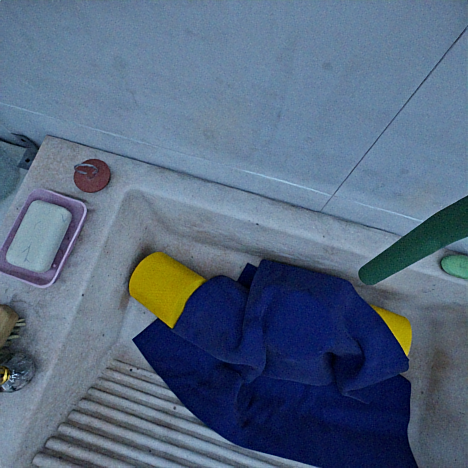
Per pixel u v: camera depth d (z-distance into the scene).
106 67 0.299
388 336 0.510
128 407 0.499
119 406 0.499
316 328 0.469
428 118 0.241
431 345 0.582
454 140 0.254
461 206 0.176
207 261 0.638
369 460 0.507
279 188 0.436
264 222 0.463
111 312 0.539
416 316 0.608
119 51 0.273
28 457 0.414
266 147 0.348
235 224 0.493
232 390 0.528
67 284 0.444
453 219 0.182
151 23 0.235
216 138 0.362
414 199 0.356
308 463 0.482
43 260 0.418
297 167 0.368
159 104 0.331
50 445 0.430
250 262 0.633
